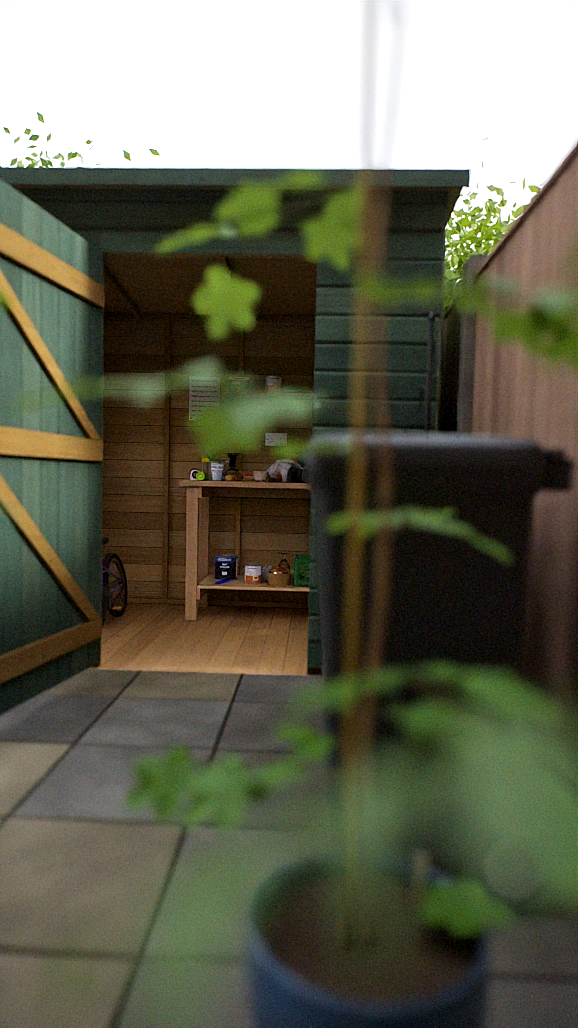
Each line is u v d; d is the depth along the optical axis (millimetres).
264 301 4124
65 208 2840
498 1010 1072
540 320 844
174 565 4513
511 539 1280
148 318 4392
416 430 2835
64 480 2587
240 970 1146
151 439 4471
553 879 408
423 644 1307
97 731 2216
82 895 1344
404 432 2836
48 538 2491
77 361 2651
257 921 887
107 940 1214
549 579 1847
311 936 857
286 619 4091
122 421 4472
